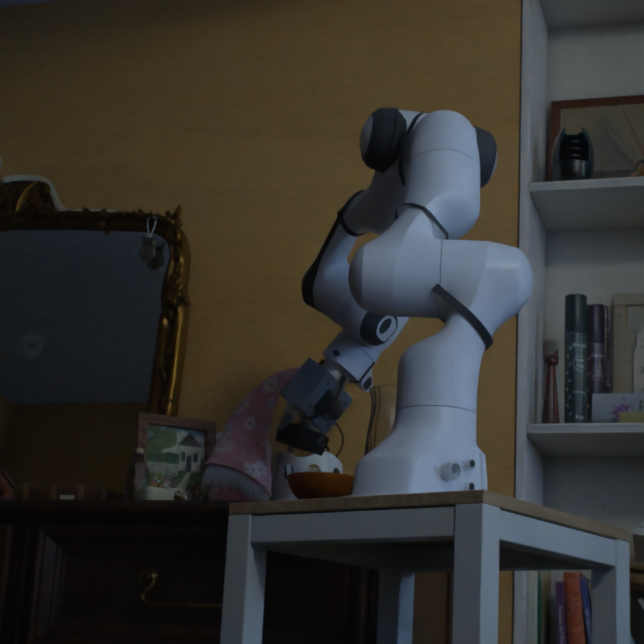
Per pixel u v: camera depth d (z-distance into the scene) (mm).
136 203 3085
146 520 2365
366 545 1992
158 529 2348
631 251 2998
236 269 2971
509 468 2689
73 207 3129
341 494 2357
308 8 3093
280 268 2942
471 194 1981
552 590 2855
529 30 2925
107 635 2340
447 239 1957
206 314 2963
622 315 2940
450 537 1614
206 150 3070
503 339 2762
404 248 1905
